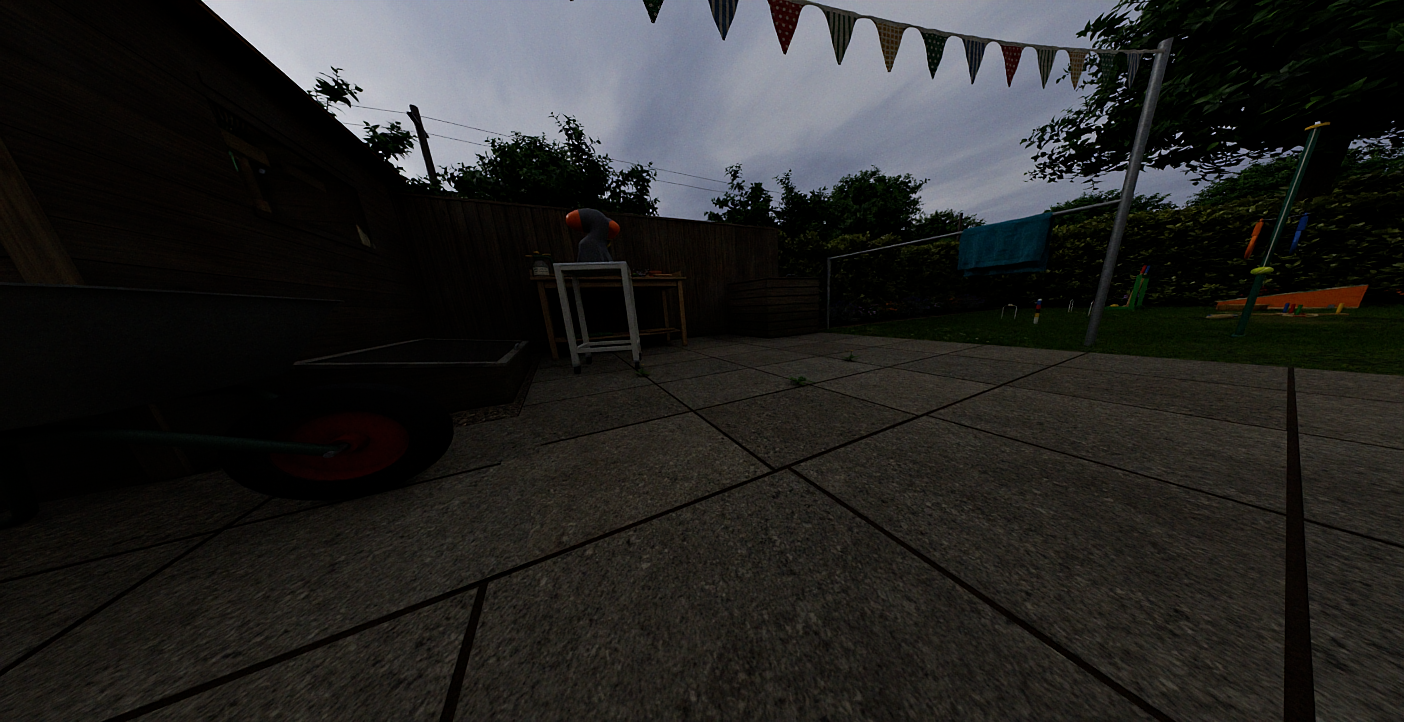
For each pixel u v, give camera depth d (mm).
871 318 4325
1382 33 3223
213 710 279
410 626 347
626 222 2871
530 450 780
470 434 906
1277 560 375
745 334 3265
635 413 1017
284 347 607
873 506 508
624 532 477
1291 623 307
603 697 275
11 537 538
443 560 439
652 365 1855
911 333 2739
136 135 765
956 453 663
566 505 552
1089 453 637
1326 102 3459
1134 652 289
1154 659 282
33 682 309
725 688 277
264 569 439
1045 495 514
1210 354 1443
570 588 385
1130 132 5766
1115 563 382
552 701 274
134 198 737
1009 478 565
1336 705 247
